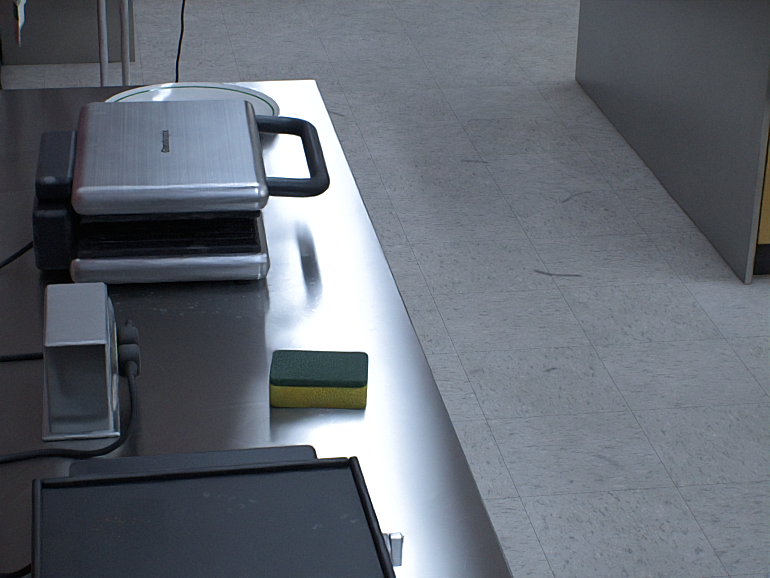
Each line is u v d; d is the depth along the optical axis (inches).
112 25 225.15
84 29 224.80
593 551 125.41
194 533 54.97
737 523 129.14
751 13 162.22
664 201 186.72
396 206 184.06
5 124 97.10
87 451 64.31
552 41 239.22
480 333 157.07
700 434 141.12
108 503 56.47
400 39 238.77
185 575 52.87
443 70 226.62
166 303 76.56
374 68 226.86
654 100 192.00
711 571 123.38
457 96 217.19
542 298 164.03
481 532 60.38
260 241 78.66
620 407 144.99
